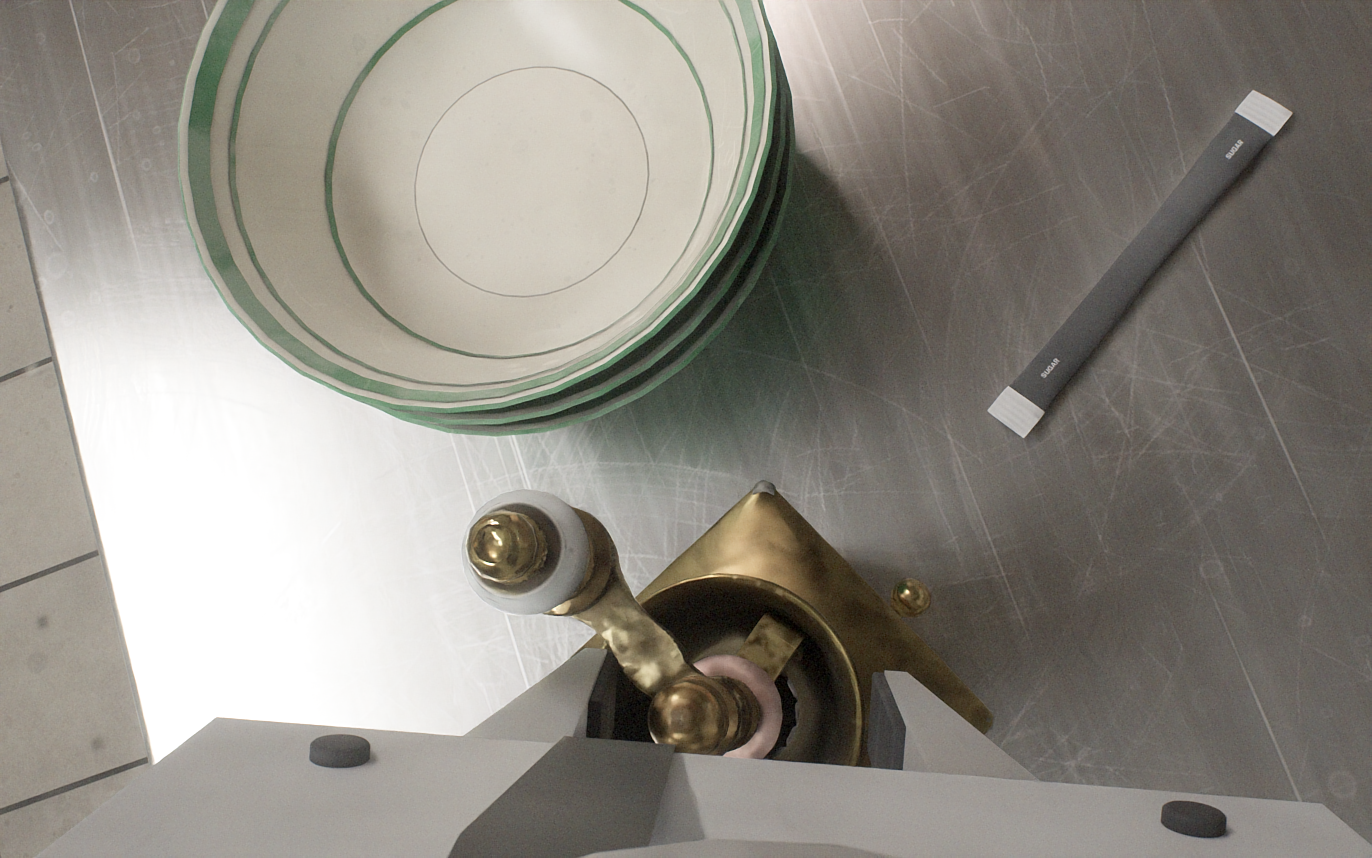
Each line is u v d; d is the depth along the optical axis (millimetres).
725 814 138
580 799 113
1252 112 382
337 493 424
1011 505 382
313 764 145
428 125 391
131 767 1309
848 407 396
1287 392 372
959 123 403
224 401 437
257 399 435
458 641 408
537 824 100
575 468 410
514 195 383
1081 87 397
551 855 91
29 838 1319
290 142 372
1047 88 399
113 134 462
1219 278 380
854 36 414
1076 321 380
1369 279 372
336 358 338
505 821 100
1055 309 388
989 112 401
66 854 119
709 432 403
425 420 340
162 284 449
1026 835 138
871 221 403
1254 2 391
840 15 416
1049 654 373
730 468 400
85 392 448
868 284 400
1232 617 365
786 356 402
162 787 136
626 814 107
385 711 409
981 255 395
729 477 399
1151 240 379
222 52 354
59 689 1338
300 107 374
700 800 142
